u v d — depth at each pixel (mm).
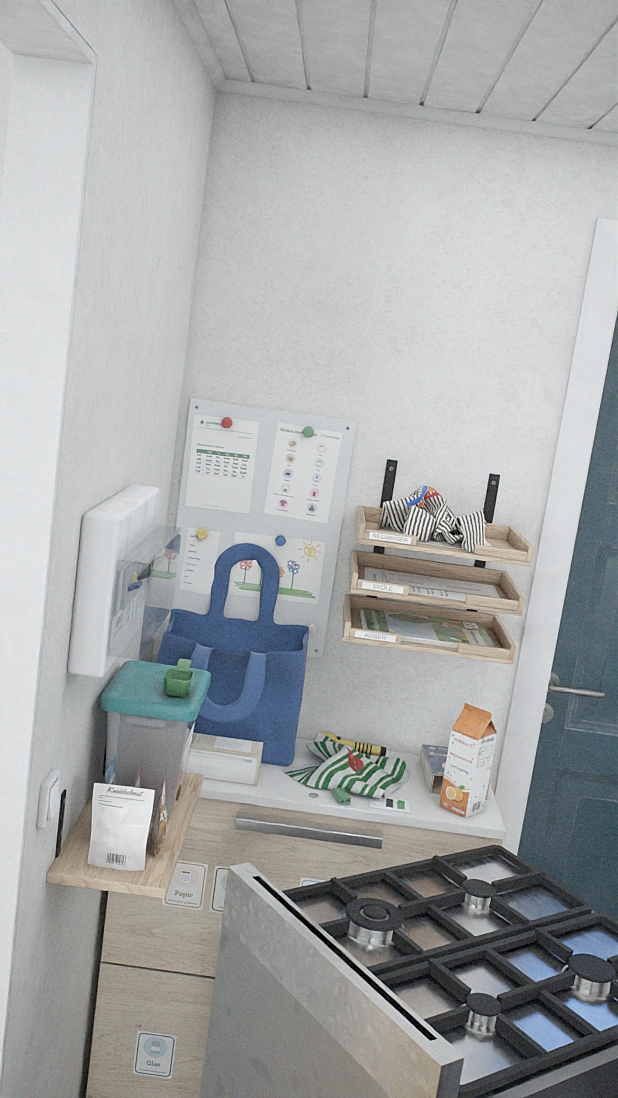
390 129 2281
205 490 2420
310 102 2270
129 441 1849
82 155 1306
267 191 2311
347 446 2394
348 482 2421
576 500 2404
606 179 2288
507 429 2390
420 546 2177
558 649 2728
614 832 2817
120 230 1554
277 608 2466
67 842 1762
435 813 2200
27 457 1375
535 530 2430
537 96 2049
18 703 1436
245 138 2292
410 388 2379
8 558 1400
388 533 2166
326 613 2465
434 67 1970
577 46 1714
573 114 2148
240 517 2430
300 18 1788
